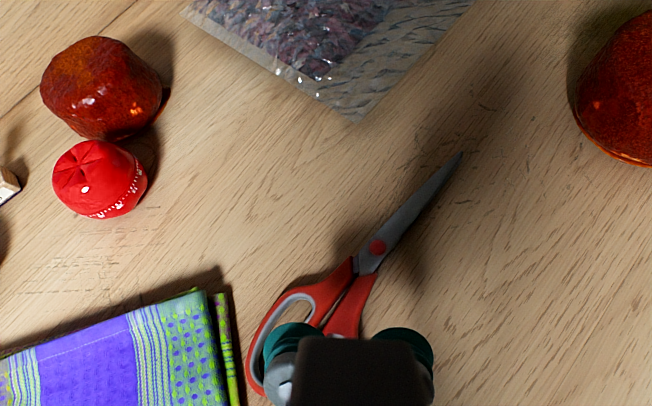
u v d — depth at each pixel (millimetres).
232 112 332
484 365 209
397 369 87
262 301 252
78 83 298
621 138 220
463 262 234
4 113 401
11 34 369
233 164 307
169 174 317
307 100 318
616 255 217
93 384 239
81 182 266
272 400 149
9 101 398
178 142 331
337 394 78
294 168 292
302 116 312
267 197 286
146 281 278
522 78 281
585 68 247
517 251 230
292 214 275
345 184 276
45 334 278
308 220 270
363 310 235
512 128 266
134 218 306
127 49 318
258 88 337
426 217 252
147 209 307
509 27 304
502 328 214
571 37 287
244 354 240
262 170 298
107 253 297
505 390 202
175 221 296
